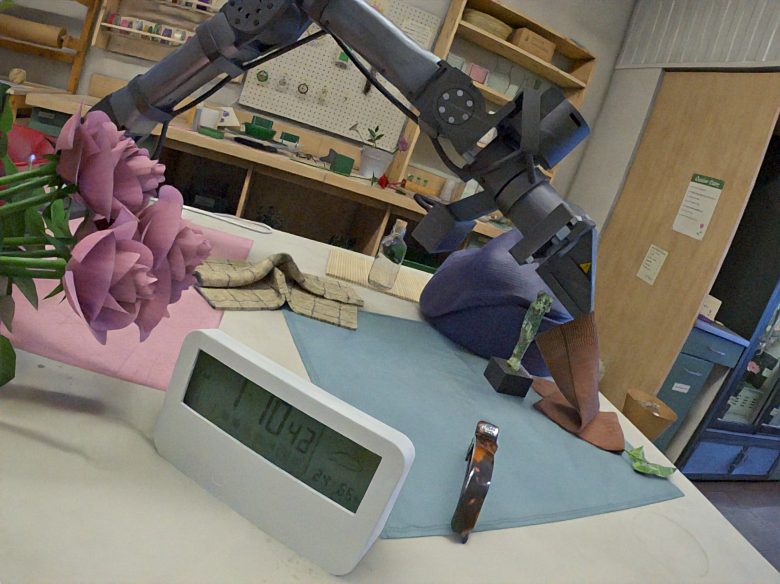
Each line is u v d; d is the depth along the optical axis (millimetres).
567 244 443
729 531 359
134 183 222
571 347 461
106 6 1859
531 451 399
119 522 197
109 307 200
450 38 2201
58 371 277
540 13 2464
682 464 2267
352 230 2661
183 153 2372
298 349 434
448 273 619
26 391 246
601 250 2554
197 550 202
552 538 295
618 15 2540
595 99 2731
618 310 2328
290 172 1958
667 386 1990
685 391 2037
